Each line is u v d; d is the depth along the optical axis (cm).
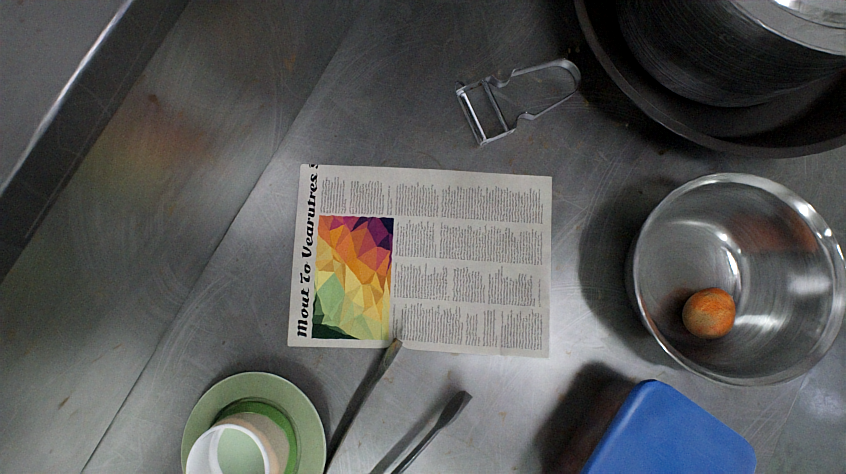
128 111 26.3
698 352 43.8
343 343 45.8
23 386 29.9
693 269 47.3
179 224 37.8
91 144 18.7
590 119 49.4
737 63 40.3
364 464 44.5
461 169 48.5
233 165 41.3
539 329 46.2
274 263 47.0
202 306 46.4
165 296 41.9
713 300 43.0
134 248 33.6
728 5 36.3
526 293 46.7
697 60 42.5
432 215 47.7
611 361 46.1
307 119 49.1
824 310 39.7
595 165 48.7
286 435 41.2
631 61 50.2
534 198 48.0
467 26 50.7
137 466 44.3
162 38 19.3
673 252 47.5
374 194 47.9
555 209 48.1
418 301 46.5
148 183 31.3
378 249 47.1
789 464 117.3
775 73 40.0
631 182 48.5
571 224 47.9
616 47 50.4
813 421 118.7
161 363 45.6
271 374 43.4
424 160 48.6
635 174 48.7
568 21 50.9
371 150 48.7
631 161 48.8
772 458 117.4
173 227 37.1
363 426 45.0
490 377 45.7
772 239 43.9
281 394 43.0
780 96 46.3
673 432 37.2
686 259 47.4
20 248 18.0
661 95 49.7
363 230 47.4
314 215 47.5
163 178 32.6
